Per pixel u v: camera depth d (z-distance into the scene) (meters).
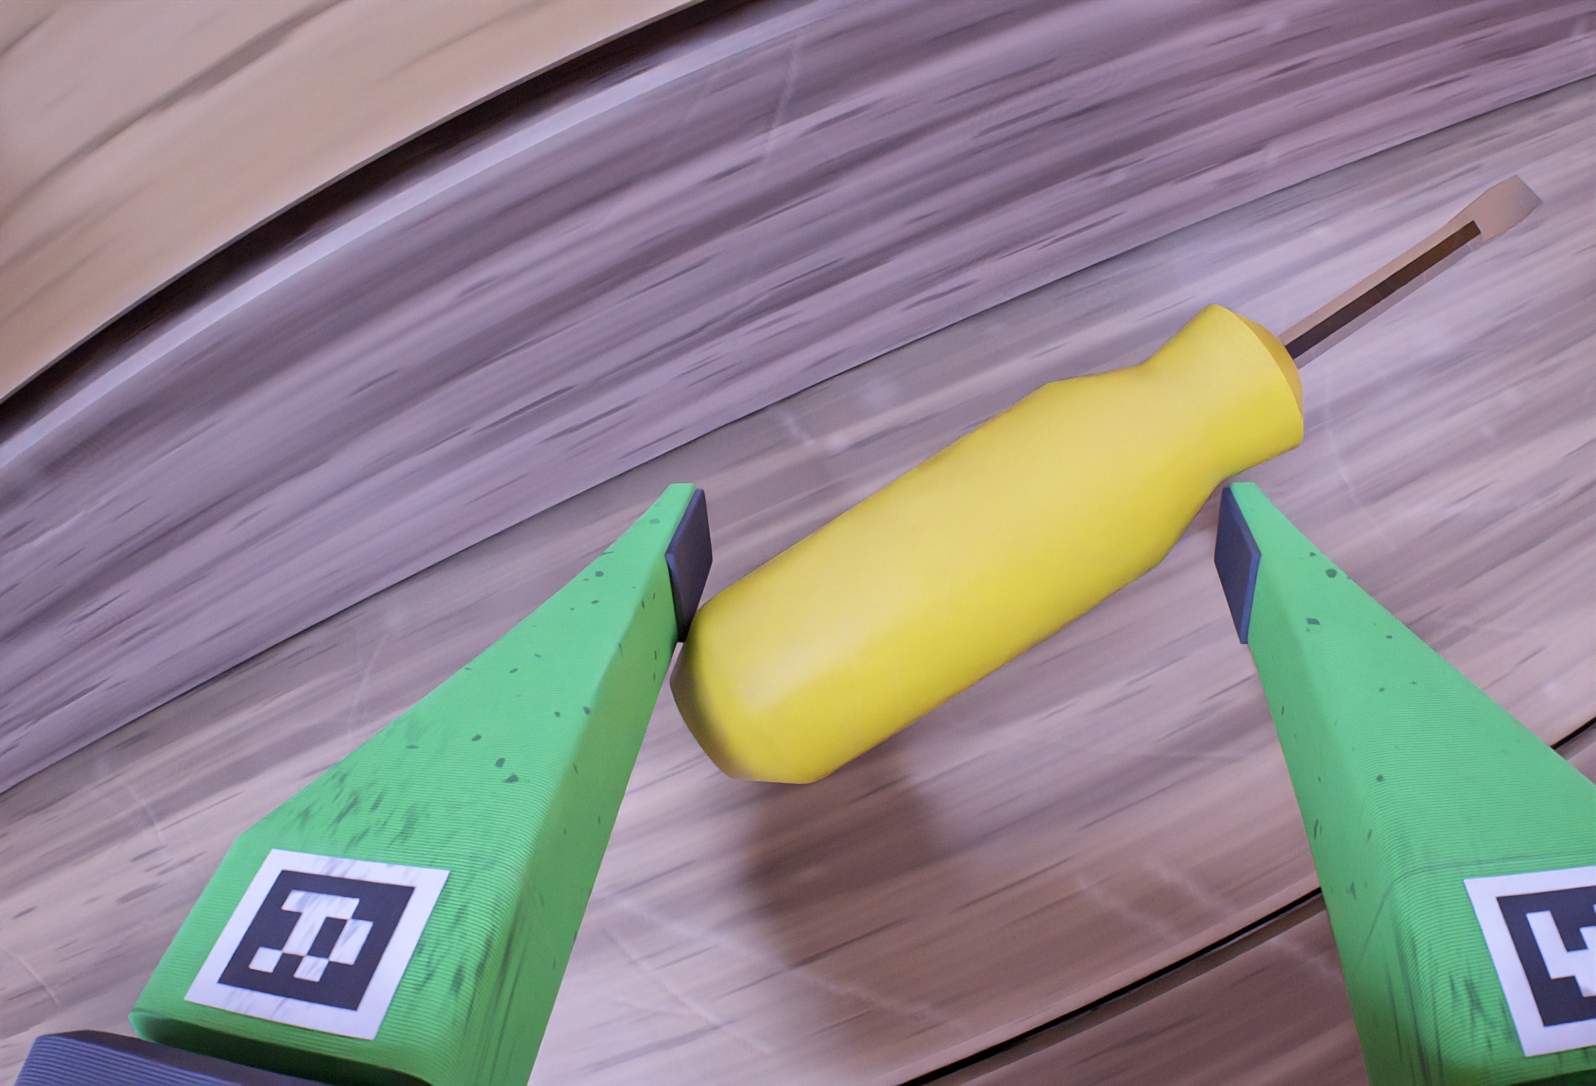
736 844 0.199
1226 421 0.132
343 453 0.196
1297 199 0.231
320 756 0.224
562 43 0.140
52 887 0.226
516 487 0.225
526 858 0.092
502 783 0.098
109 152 0.122
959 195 0.200
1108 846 0.185
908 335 0.230
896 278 0.214
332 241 0.158
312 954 0.080
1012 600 0.131
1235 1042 0.166
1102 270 0.233
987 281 0.224
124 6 0.106
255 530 0.203
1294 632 0.114
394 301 0.172
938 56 0.170
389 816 0.095
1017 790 0.192
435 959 0.080
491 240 0.170
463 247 0.168
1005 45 0.172
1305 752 0.108
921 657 0.132
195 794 0.227
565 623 0.123
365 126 0.138
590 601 0.126
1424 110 0.221
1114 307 0.228
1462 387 0.204
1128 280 0.230
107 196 0.127
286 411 0.181
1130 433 0.130
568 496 0.234
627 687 0.121
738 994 0.187
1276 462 0.206
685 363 0.213
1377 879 0.084
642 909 0.197
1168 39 0.182
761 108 0.167
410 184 0.157
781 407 0.235
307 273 0.159
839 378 0.235
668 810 0.204
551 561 0.231
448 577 0.235
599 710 0.112
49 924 0.222
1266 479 0.206
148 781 0.232
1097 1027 0.173
